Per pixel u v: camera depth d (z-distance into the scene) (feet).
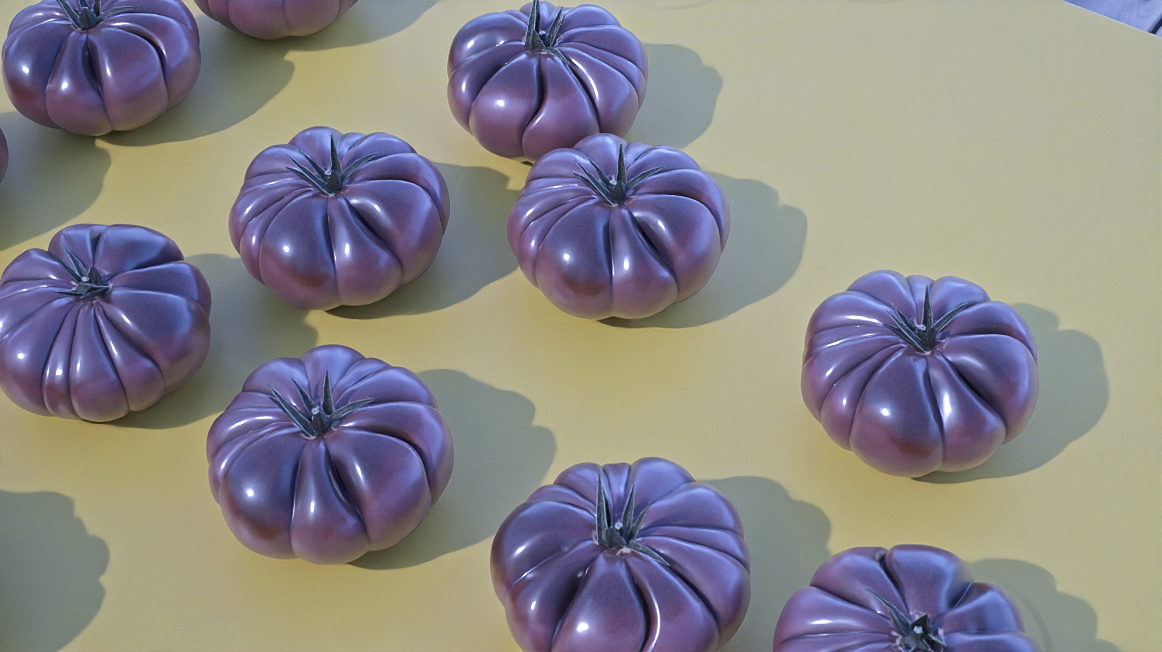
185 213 2.654
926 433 2.179
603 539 2.057
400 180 2.452
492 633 2.162
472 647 2.149
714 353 2.452
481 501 2.293
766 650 2.139
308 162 2.455
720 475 2.313
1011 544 2.233
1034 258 2.560
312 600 2.198
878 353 2.234
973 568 2.211
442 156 2.726
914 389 2.185
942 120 2.759
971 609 1.977
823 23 2.921
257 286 2.552
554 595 2.020
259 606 2.194
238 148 2.747
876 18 2.927
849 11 2.941
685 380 2.421
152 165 2.725
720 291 2.529
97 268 2.354
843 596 2.014
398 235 2.417
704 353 2.453
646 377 2.426
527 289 2.539
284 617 2.182
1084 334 2.463
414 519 2.160
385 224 2.417
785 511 2.274
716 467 2.322
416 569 2.225
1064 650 2.131
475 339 2.478
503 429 2.371
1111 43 2.874
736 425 2.368
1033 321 2.480
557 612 2.021
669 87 2.823
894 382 2.192
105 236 2.385
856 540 2.242
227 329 2.499
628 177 2.451
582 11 2.688
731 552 2.072
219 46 2.911
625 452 2.341
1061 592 2.185
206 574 2.226
